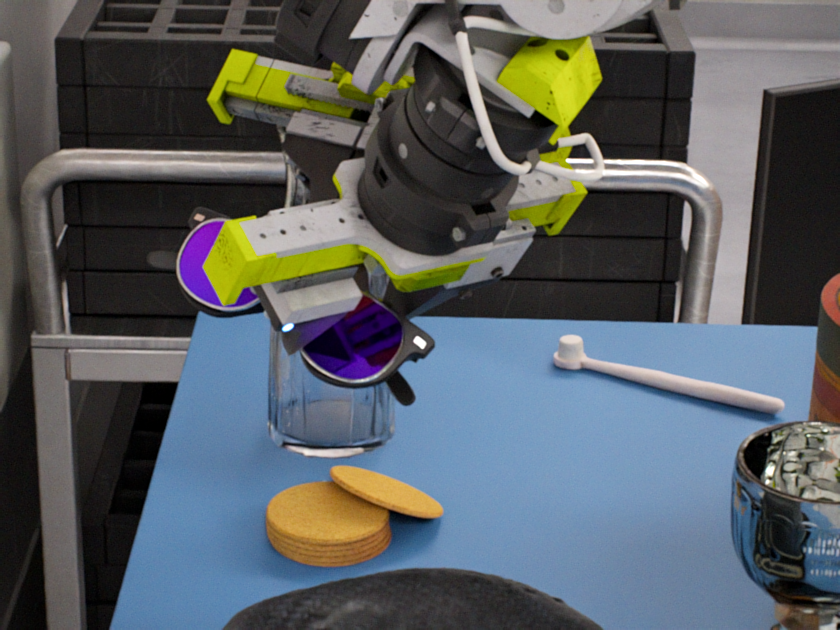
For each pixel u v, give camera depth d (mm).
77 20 1636
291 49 839
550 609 863
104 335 1649
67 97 1606
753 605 1094
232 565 1120
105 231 1655
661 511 1189
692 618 1081
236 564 1121
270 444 1256
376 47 802
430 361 1376
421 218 843
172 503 1183
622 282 1678
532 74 787
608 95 1609
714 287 3822
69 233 1655
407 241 861
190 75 1600
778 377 1365
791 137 2944
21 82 2123
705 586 1111
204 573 1111
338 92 995
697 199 1561
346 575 1113
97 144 1622
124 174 1547
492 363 1375
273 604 868
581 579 1115
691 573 1124
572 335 1375
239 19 1683
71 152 1547
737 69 5178
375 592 872
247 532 1154
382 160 841
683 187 1554
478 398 1324
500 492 1206
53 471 1696
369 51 804
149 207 1645
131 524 1766
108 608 1795
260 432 1271
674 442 1272
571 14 768
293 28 815
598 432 1282
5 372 1650
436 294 930
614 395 1333
